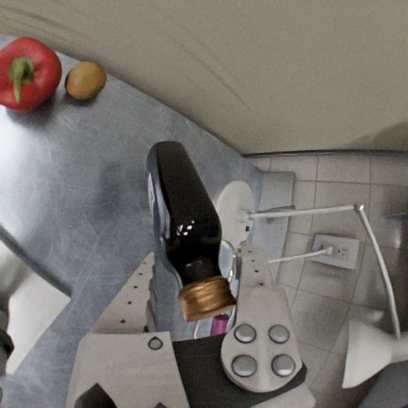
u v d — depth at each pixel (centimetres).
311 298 37.8
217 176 37.8
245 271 8.1
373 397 13.2
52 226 16.9
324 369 28.1
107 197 22.0
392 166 28.7
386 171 29.9
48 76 10.1
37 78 9.4
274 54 18.1
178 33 17.3
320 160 43.3
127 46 19.7
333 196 39.5
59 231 17.5
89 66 14.1
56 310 15.4
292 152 48.6
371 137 27.0
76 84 13.9
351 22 8.9
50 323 14.5
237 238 42.2
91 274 20.6
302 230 44.0
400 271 23.7
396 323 13.9
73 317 18.2
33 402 8.8
